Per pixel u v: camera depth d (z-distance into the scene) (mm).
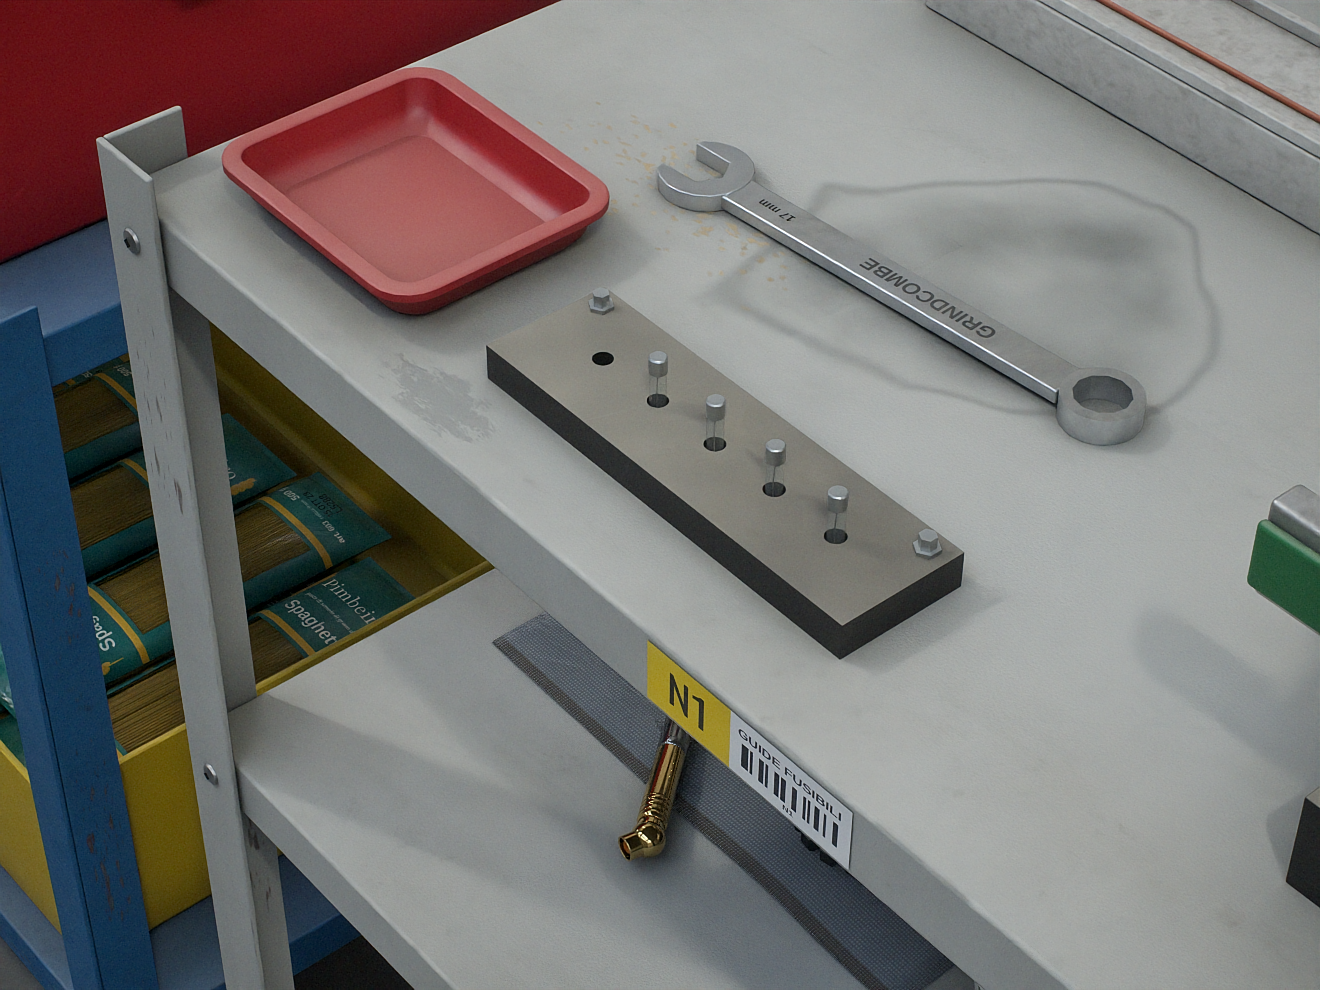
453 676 1203
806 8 1090
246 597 1726
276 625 1695
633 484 866
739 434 870
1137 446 888
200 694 1147
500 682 1200
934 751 785
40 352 1220
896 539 832
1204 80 987
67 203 1264
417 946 1089
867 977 1077
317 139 999
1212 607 831
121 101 1251
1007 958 740
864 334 932
